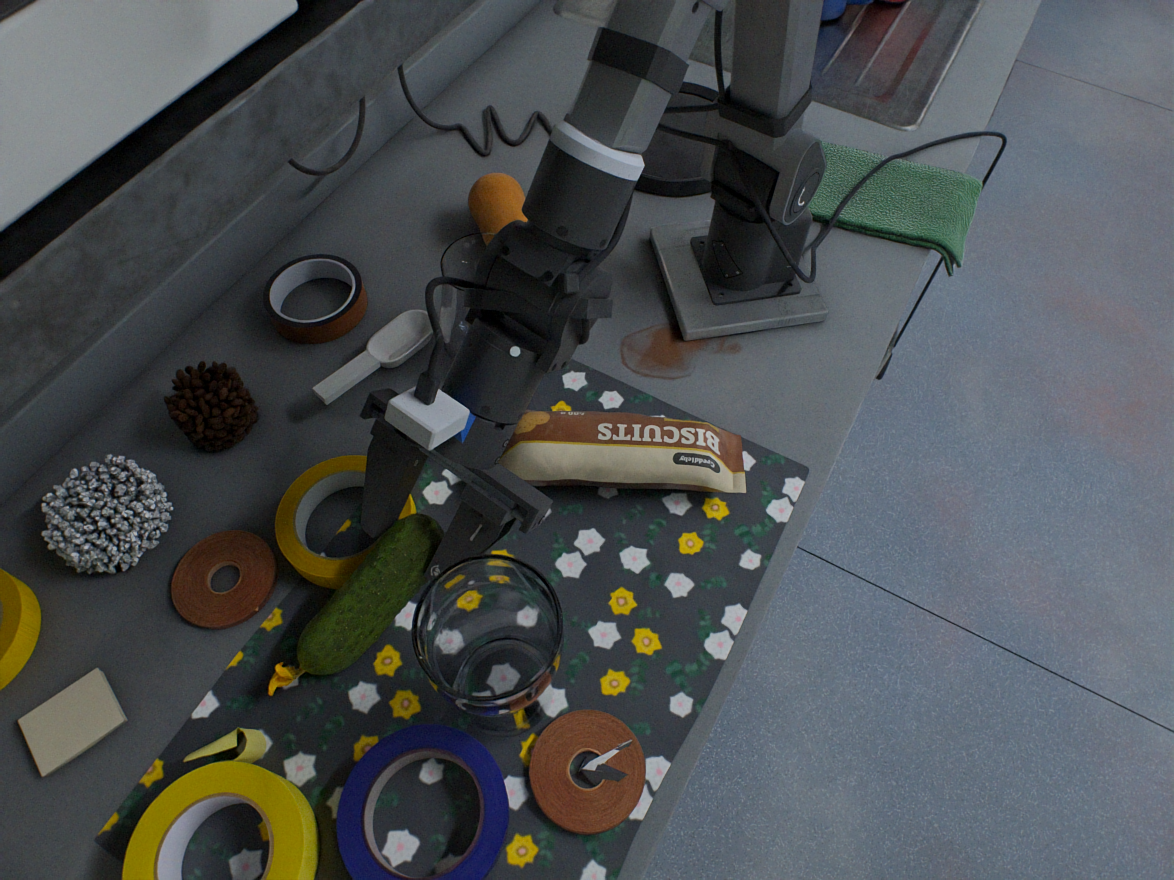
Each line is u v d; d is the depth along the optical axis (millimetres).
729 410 710
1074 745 1415
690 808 1358
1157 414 1803
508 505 526
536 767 542
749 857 1318
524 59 989
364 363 703
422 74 903
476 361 498
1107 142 2323
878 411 1799
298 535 615
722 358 741
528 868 515
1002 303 1977
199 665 584
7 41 205
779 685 1471
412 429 455
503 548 636
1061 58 2550
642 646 595
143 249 253
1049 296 1992
